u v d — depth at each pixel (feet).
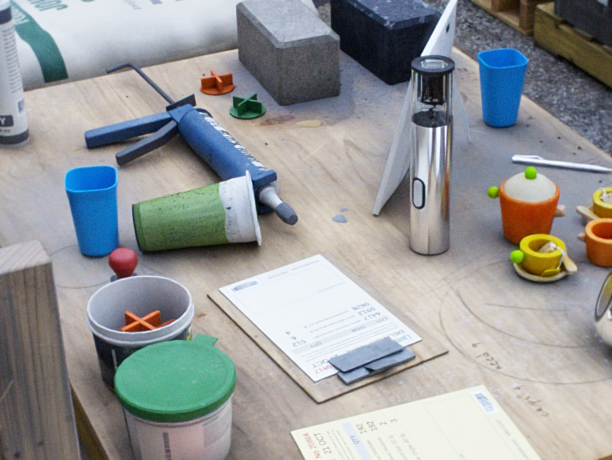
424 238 5.466
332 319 5.102
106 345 4.644
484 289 5.285
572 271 5.284
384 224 5.732
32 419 3.614
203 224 5.453
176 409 4.190
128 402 4.232
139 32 7.598
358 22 7.051
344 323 5.077
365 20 6.972
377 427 4.567
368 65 7.071
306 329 5.050
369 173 6.123
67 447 3.705
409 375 4.823
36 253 3.445
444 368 4.853
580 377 4.784
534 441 4.491
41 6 7.771
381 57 6.914
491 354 4.917
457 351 4.939
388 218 5.774
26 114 6.441
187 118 6.281
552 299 5.212
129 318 4.810
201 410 4.209
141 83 7.028
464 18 14.356
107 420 4.648
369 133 6.466
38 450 3.669
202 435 4.283
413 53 6.893
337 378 4.798
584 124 12.131
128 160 6.221
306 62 6.677
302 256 5.530
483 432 4.528
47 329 3.504
